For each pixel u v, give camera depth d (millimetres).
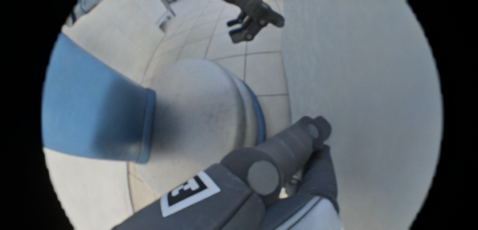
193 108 305
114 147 184
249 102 351
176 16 1269
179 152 281
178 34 984
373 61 51
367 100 69
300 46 246
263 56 638
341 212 80
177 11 1382
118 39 516
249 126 328
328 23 101
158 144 304
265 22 154
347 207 73
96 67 123
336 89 127
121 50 592
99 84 141
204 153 265
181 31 991
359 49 64
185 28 991
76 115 74
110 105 181
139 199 571
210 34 822
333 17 85
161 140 305
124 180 585
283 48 474
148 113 317
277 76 584
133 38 684
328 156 71
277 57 617
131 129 248
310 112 240
